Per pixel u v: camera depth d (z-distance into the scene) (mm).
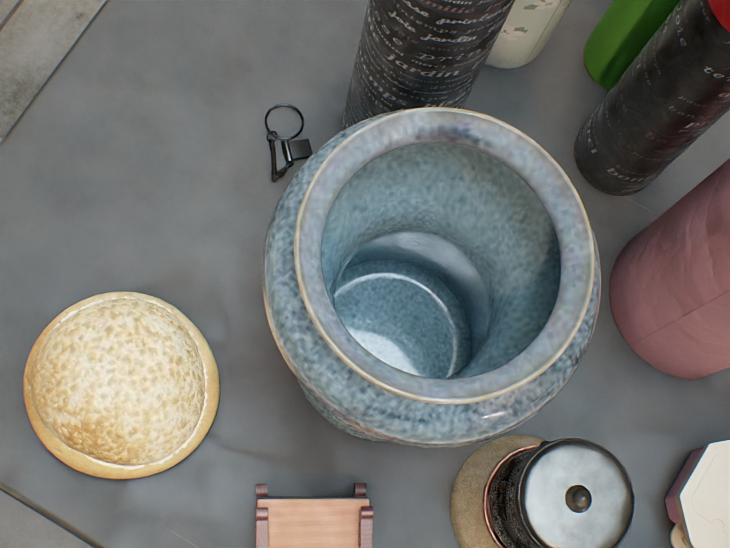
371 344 657
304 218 452
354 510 612
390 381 440
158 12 706
